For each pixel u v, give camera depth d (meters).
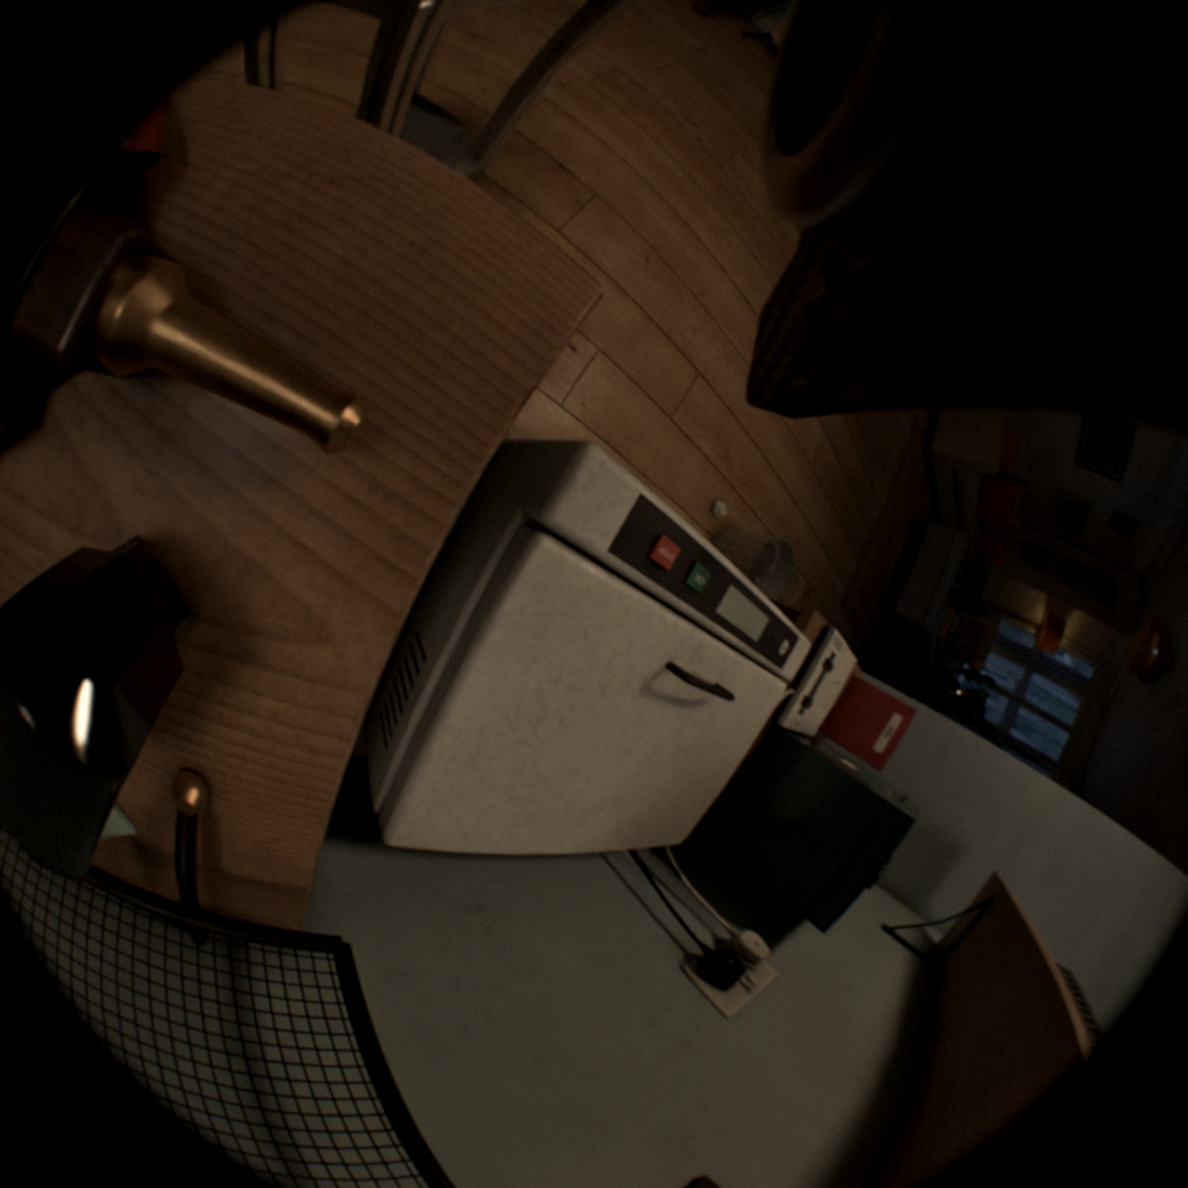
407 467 0.127
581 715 0.296
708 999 0.289
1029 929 0.197
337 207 0.073
